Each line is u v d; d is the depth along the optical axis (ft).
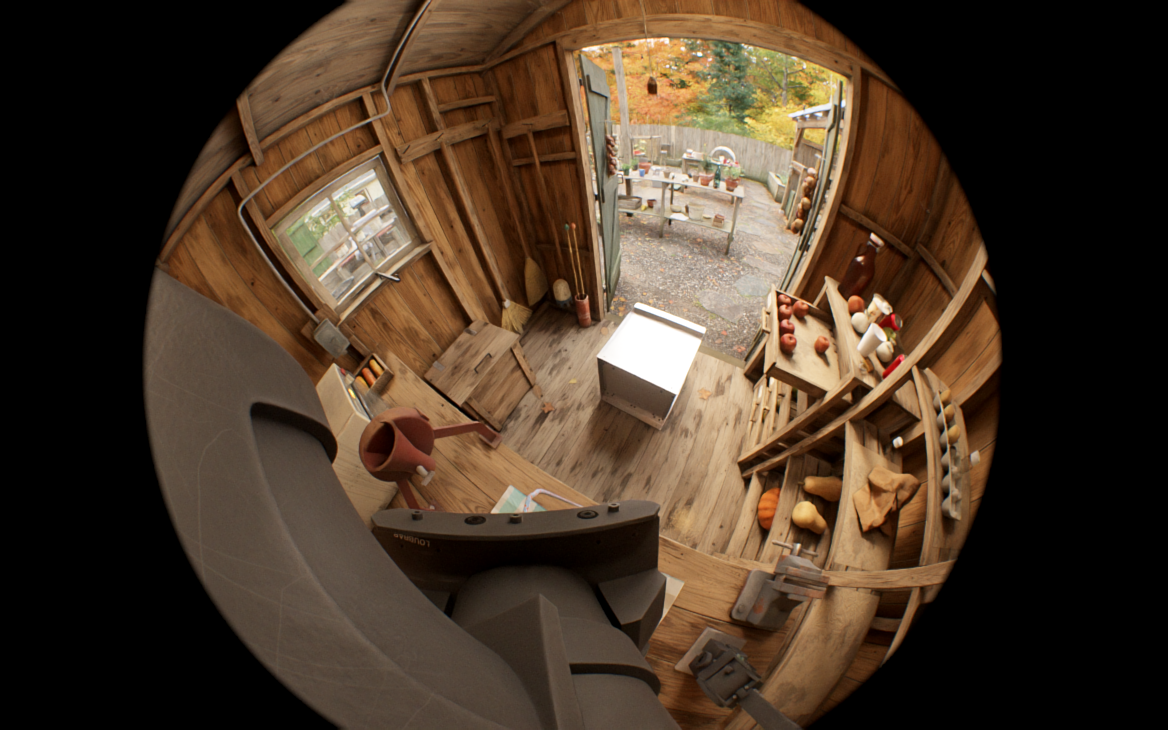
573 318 6.981
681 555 1.318
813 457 2.321
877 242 1.120
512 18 0.999
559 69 2.038
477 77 2.259
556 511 0.281
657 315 4.453
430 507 1.717
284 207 1.168
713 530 3.379
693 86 34.164
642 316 4.633
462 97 2.389
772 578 0.970
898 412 1.295
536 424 5.230
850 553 0.773
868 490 0.984
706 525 3.466
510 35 1.412
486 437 1.962
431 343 4.527
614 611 0.180
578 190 4.072
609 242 5.497
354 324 2.960
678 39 28.912
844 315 1.776
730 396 4.842
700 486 3.920
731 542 2.795
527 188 4.550
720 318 6.242
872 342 1.258
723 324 6.085
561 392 5.611
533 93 2.570
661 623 1.029
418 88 1.692
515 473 1.883
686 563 1.274
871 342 1.271
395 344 3.797
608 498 4.115
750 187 14.878
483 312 5.489
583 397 5.453
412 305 3.841
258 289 1.326
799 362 2.291
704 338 5.924
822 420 2.132
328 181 1.542
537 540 0.239
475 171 3.612
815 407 2.018
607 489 4.218
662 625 1.017
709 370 5.317
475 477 1.896
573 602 0.165
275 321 1.713
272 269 1.354
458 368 4.256
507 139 3.547
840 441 2.038
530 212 5.101
